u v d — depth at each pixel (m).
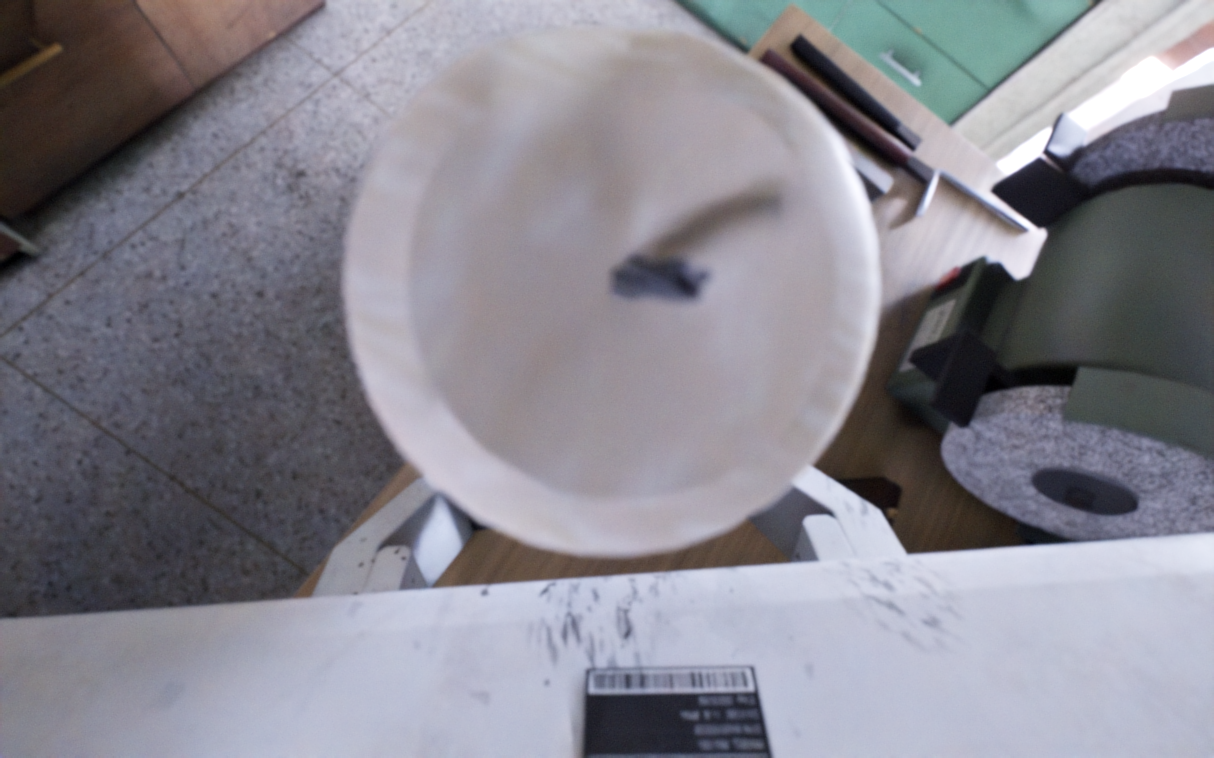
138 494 1.037
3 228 1.040
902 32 1.361
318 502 1.106
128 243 1.146
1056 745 0.051
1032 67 1.235
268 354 1.156
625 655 0.061
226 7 1.132
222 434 1.097
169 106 1.162
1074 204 0.391
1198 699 0.054
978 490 0.367
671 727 0.054
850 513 0.085
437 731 0.056
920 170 0.506
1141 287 0.312
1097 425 0.251
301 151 1.288
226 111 1.269
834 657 0.059
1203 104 0.332
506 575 0.342
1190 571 0.065
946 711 0.054
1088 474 0.288
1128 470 0.272
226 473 1.081
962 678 0.057
